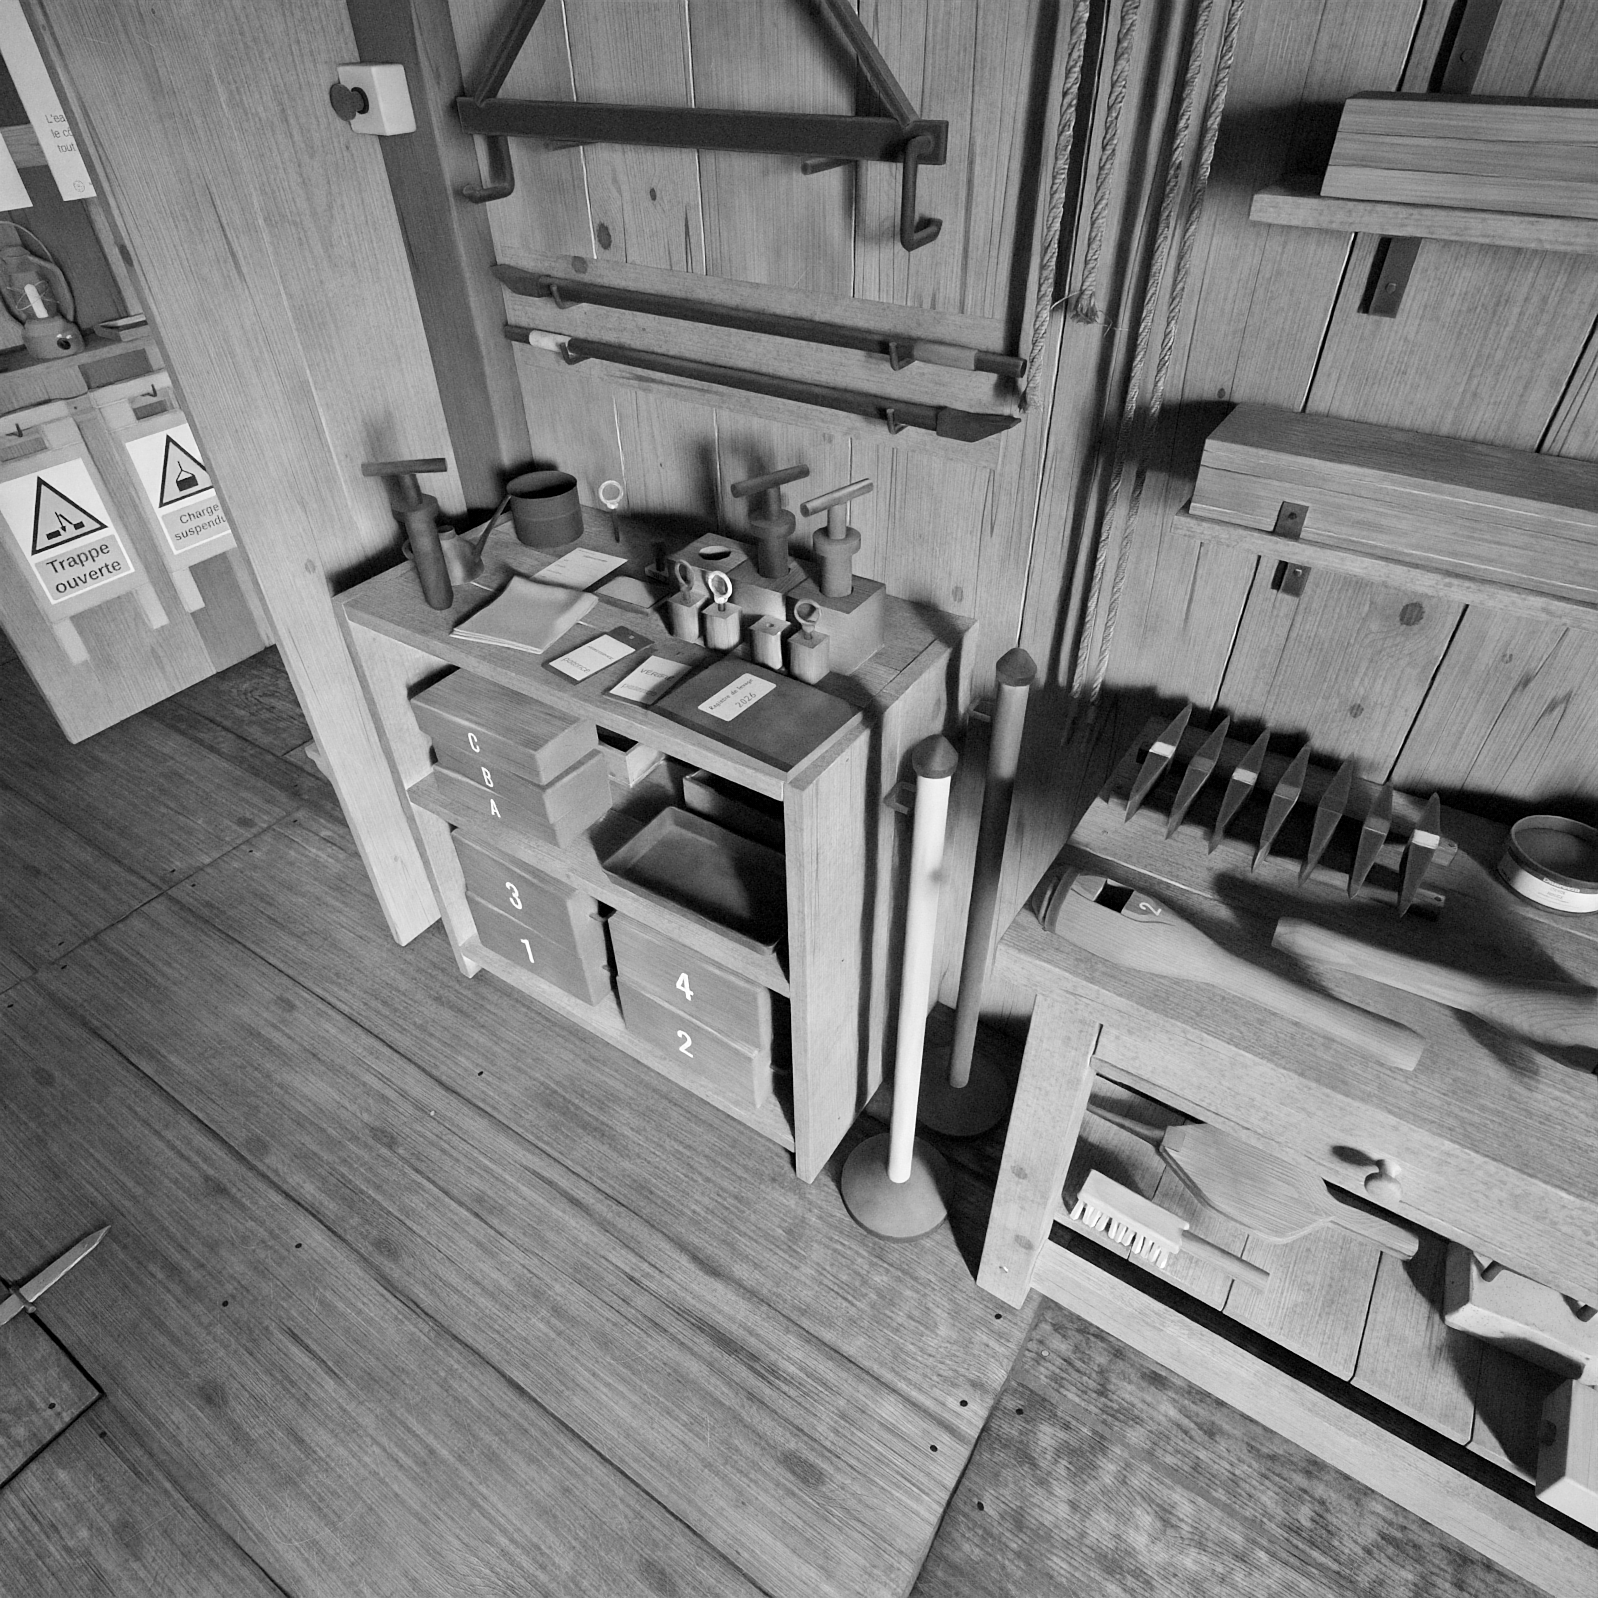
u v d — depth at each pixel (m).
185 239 1.332
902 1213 1.626
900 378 1.309
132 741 2.715
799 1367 1.484
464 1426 1.430
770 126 1.154
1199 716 1.338
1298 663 1.225
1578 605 0.899
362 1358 1.502
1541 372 0.946
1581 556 0.885
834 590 1.304
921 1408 1.443
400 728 1.686
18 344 2.298
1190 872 1.129
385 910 2.065
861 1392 1.457
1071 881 1.018
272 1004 2.017
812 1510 1.346
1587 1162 0.853
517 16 1.222
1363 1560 1.297
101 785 2.570
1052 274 1.100
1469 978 0.947
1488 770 1.169
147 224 1.291
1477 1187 0.877
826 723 1.228
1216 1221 1.479
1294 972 1.017
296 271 1.464
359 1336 1.526
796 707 1.255
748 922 1.486
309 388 1.542
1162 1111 1.621
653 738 1.258
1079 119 1.041
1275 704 1.270
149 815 2.476
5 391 2.307
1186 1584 1.281
